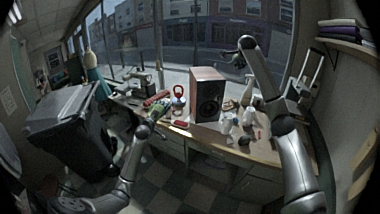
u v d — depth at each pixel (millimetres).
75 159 768
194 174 1219
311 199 76
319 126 507
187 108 978
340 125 271
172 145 930
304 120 485
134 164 426
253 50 341
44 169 664
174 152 980
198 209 936
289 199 124
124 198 343
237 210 867
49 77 3702
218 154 697
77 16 2048
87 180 981
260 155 561
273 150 572
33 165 495
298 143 205
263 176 591
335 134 303
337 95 334
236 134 718
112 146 1501
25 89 536
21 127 407
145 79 1278
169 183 1212
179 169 1279
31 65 2341
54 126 508
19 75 383
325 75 486
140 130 475
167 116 872
